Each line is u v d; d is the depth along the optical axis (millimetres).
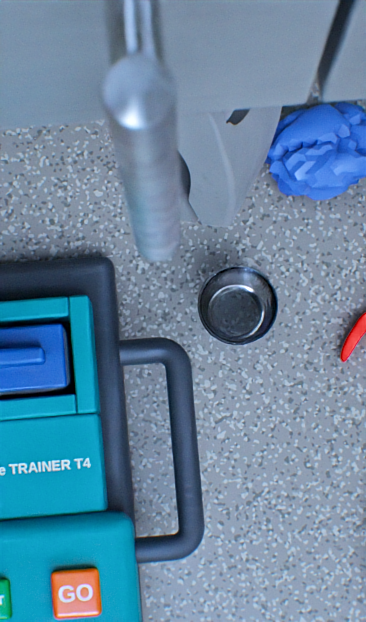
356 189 1051
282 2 352
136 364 993
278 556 1026
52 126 1056
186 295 1044
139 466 1032
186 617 1022
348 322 1041
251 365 1039
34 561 952
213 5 350
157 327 1042
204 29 368
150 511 1029
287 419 1035
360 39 389
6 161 1053
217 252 1047
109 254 1047
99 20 354
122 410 1017
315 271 1045
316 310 1042
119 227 1049
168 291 1044
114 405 1015
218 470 1032
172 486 1031
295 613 1022
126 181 316
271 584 1024
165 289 1044
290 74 418
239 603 1023
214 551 1026
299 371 1038
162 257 418
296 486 1031
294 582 1024
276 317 1042
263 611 1022
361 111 1034
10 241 1048
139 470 1032
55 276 1023
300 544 1027
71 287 1022
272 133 909
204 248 1047
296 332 1041
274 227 1048
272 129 904
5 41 364
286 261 1046
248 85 426
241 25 367
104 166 1053
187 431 982
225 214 888
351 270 1045
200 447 1033
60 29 358
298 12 361
